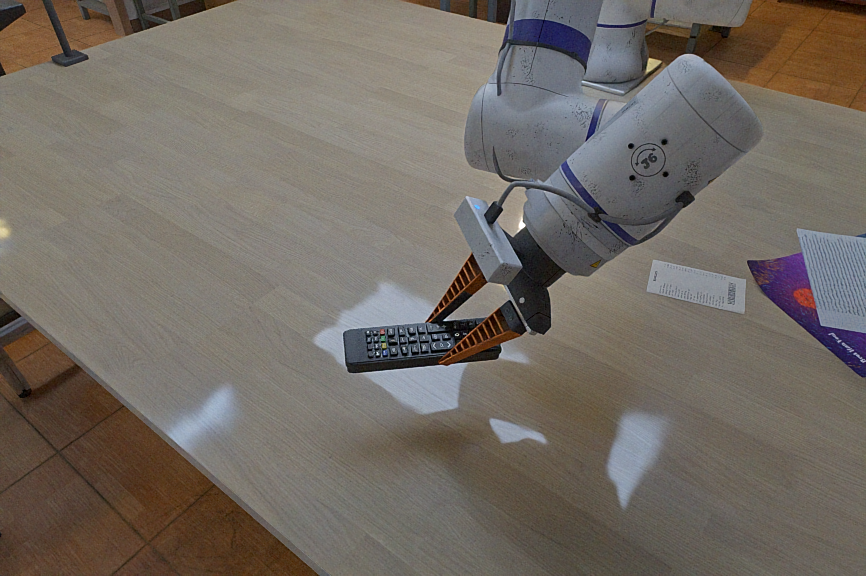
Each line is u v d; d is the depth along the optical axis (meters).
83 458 1.579
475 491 0.617
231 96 1.313
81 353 0.763
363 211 0.986
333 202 1.007
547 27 0.647
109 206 1.006
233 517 1.454
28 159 1.123
